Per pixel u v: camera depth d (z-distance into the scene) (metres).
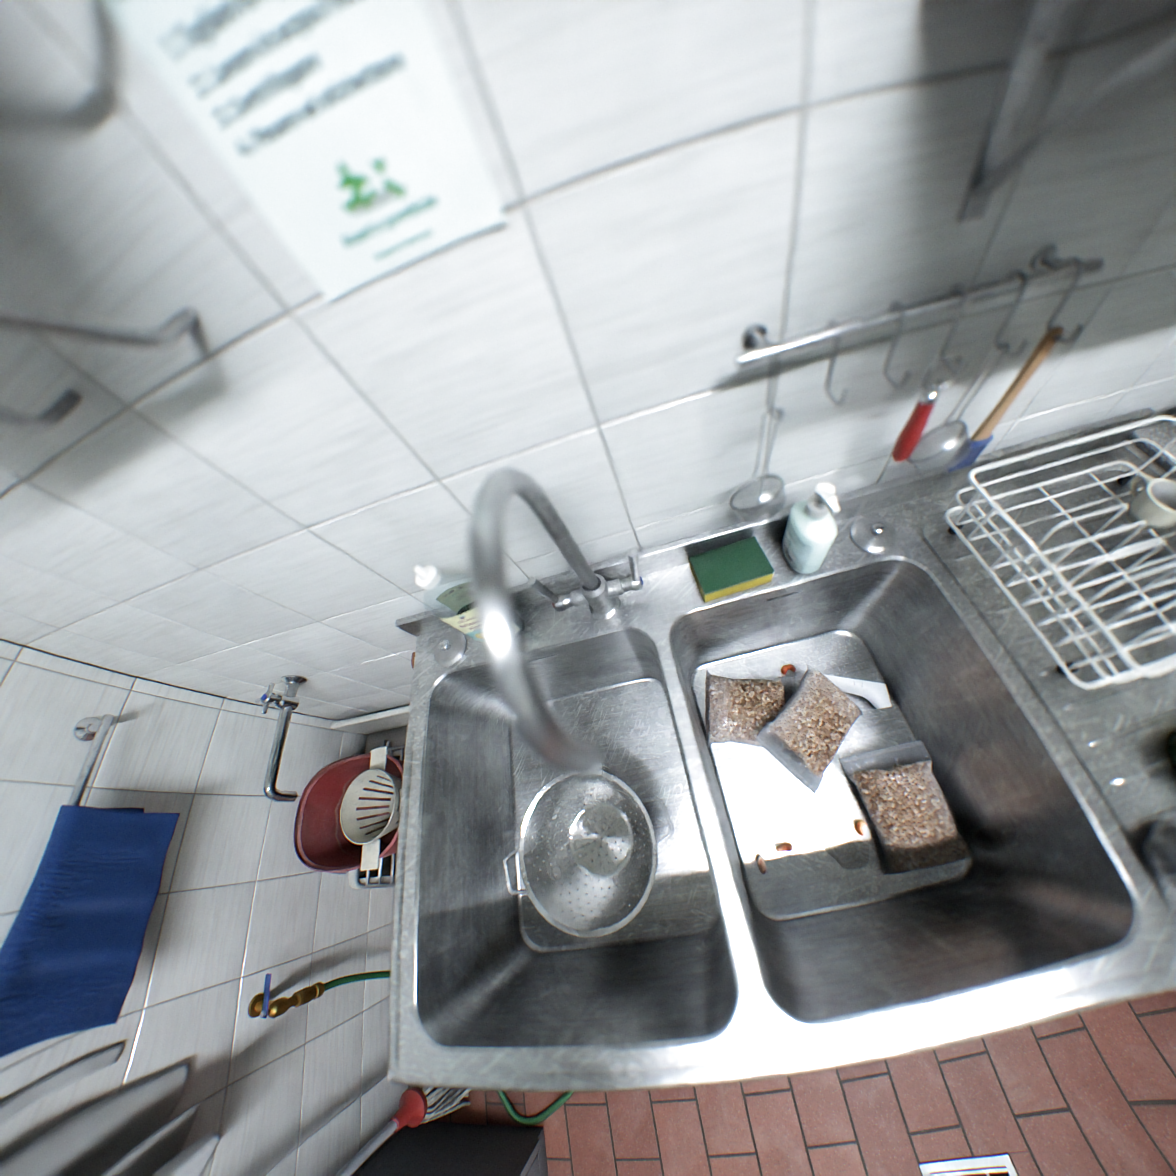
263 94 0.166
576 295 0.291
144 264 0.214
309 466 0.378
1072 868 0.360
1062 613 0.443
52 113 0.149
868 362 0.382
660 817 0.677
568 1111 0.840
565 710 0.830
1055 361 0.410
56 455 0.304
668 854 0.643
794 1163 0.691
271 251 0.229
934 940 0.393
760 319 0.329
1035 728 0.391
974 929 0.388
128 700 0.686
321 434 0.351
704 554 0.586
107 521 0.379
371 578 0.561
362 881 1.002
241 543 0.451
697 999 0.400
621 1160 0.762
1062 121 0.184
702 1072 0.316
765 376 0.381
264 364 0.288
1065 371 0.426
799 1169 0.683
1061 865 0.374
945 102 0.209
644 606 0.605
